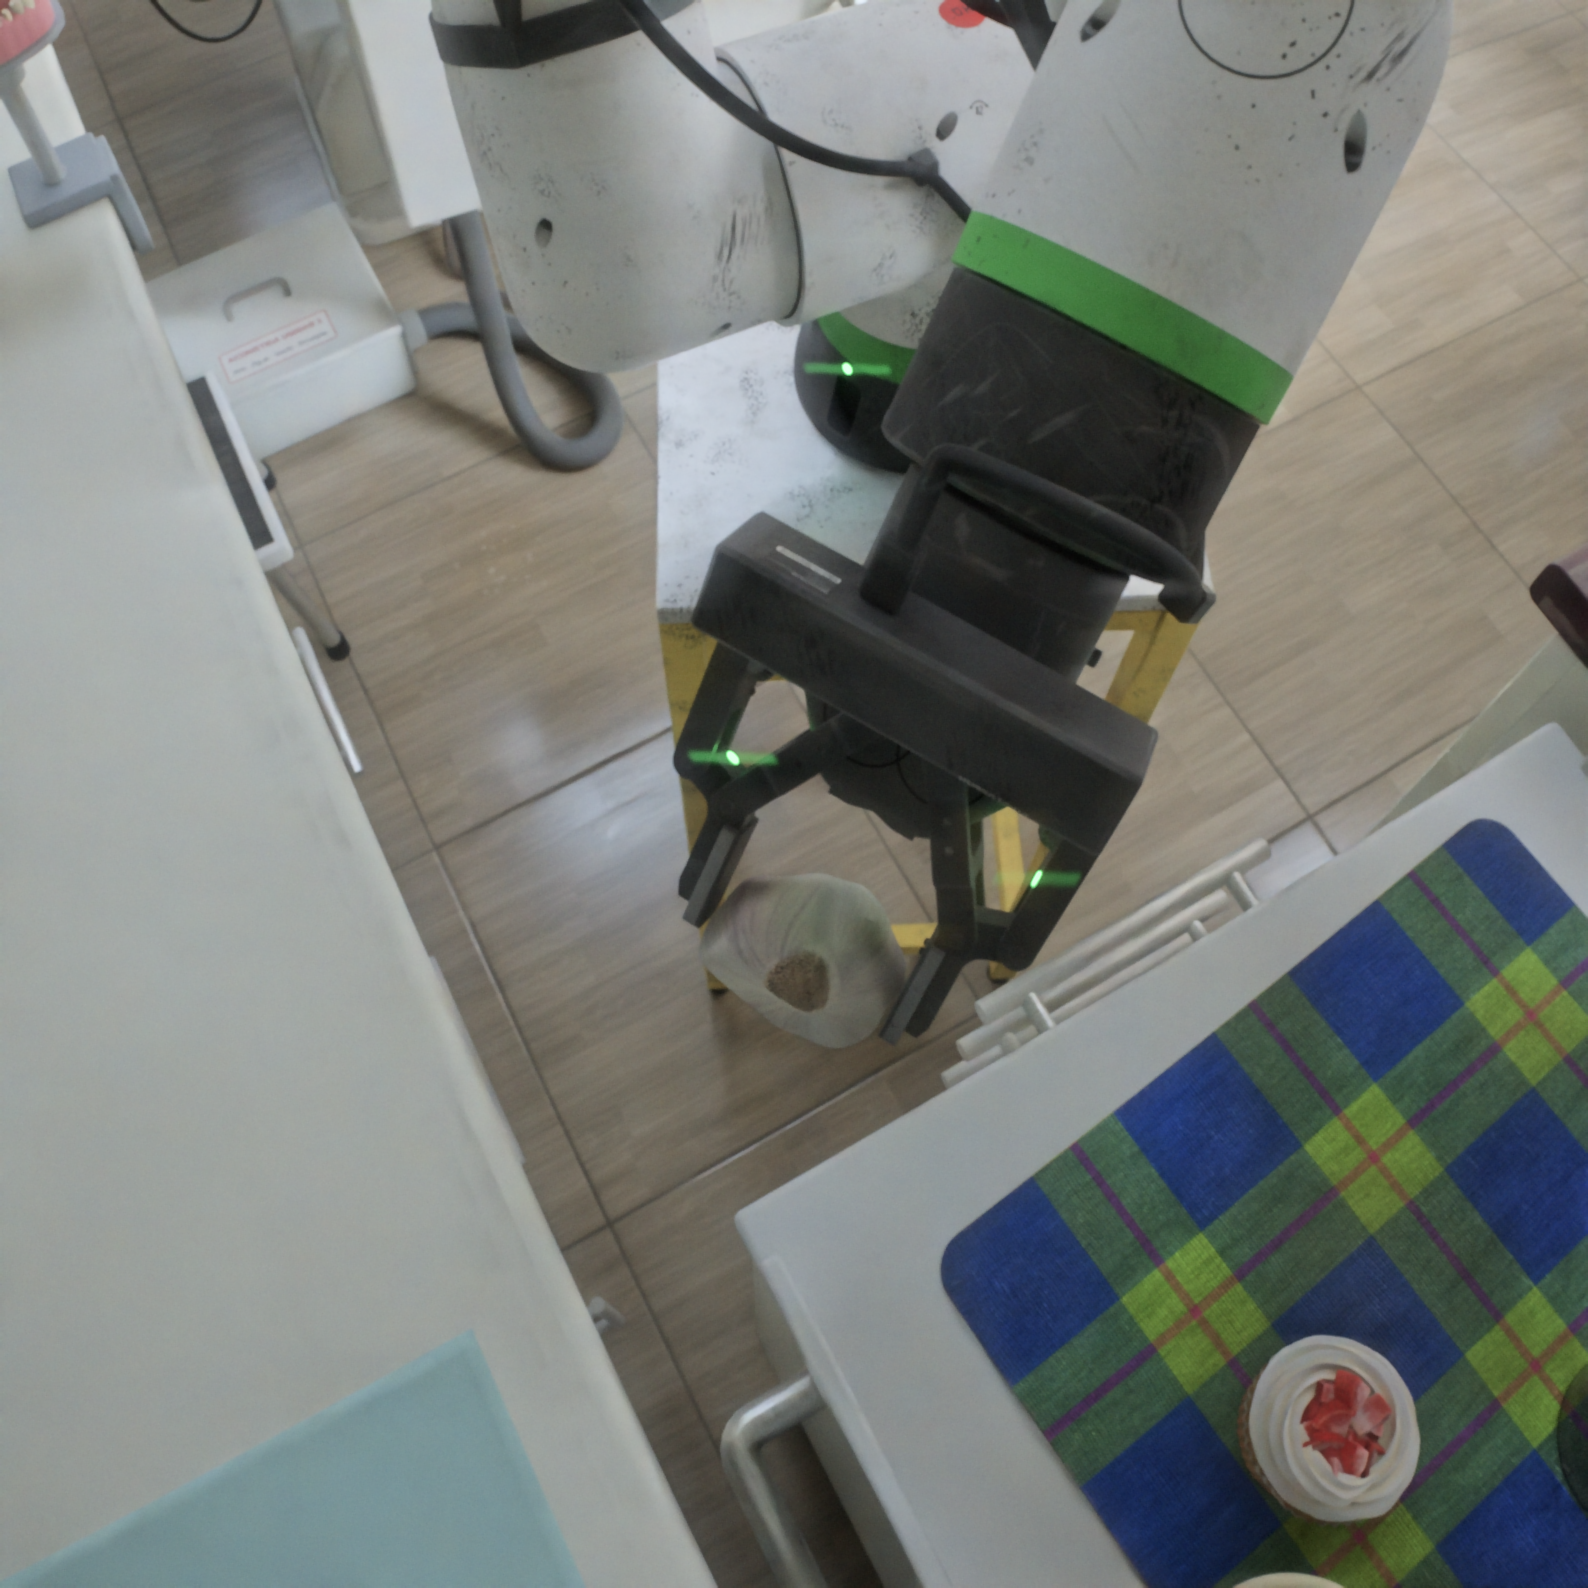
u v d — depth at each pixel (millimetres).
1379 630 1656
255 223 1943
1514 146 2002
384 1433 525
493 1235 555
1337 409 1791
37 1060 585
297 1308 544
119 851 624
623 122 577
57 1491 515
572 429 1783
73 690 657
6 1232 555
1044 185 351
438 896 1530
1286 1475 484
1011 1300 551
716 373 866
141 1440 523
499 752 1599
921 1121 583
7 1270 549
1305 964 605
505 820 1565
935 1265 559
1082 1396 536
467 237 1566
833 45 624
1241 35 320
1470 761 755
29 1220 557
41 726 650
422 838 1557
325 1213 559
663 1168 1410
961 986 1484
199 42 2113
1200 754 1591
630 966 1496
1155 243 338
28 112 742
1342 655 1642
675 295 633
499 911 1522
